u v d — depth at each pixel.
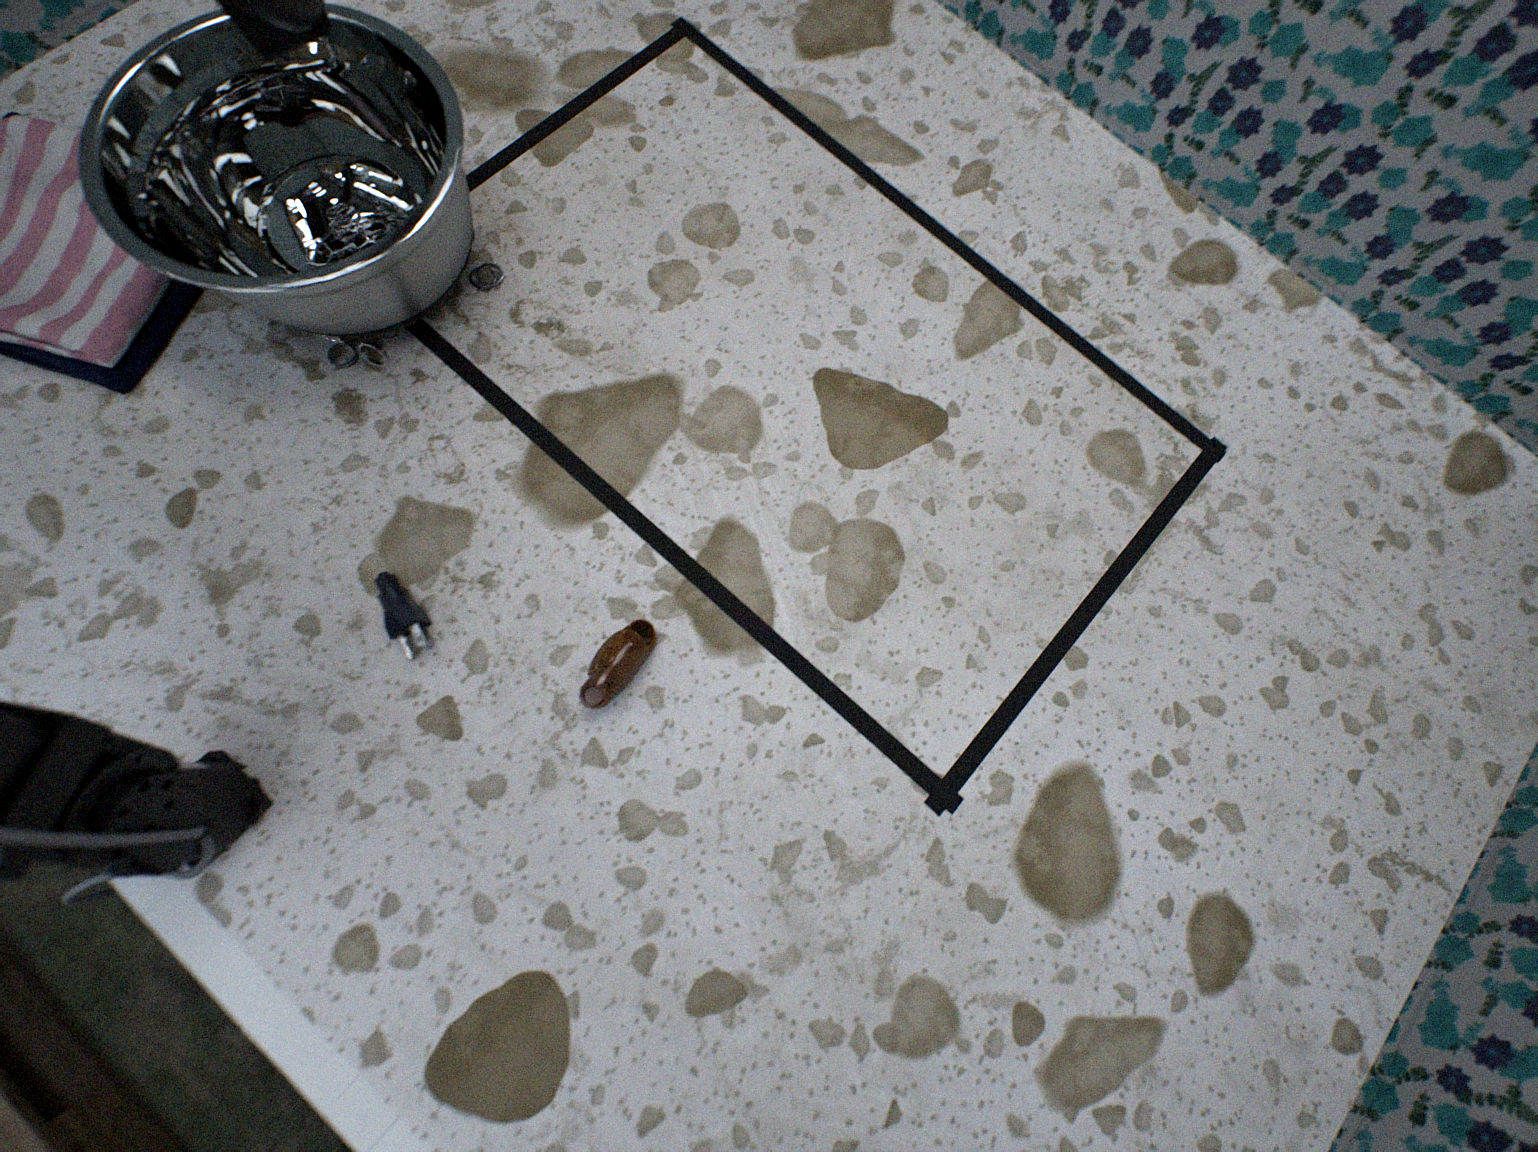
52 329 0.452
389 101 0.473
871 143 0.595
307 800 0.426
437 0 0.588
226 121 0.454
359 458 0.483
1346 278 0.579
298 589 0.457
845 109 0.602
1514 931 0.438
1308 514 0.545
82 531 0.452
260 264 0.487
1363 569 0.538
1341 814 0.488
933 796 0.463
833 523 0.505
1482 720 0.516
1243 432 0.559
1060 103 0.627
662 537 0.489
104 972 0.975
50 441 0.465
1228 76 0.530
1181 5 0.517
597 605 0.473
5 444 0.461
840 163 0.587
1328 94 0.496
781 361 0.534
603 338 0.524
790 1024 0.421
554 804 0.439
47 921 0.983
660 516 0.493
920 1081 0.421
